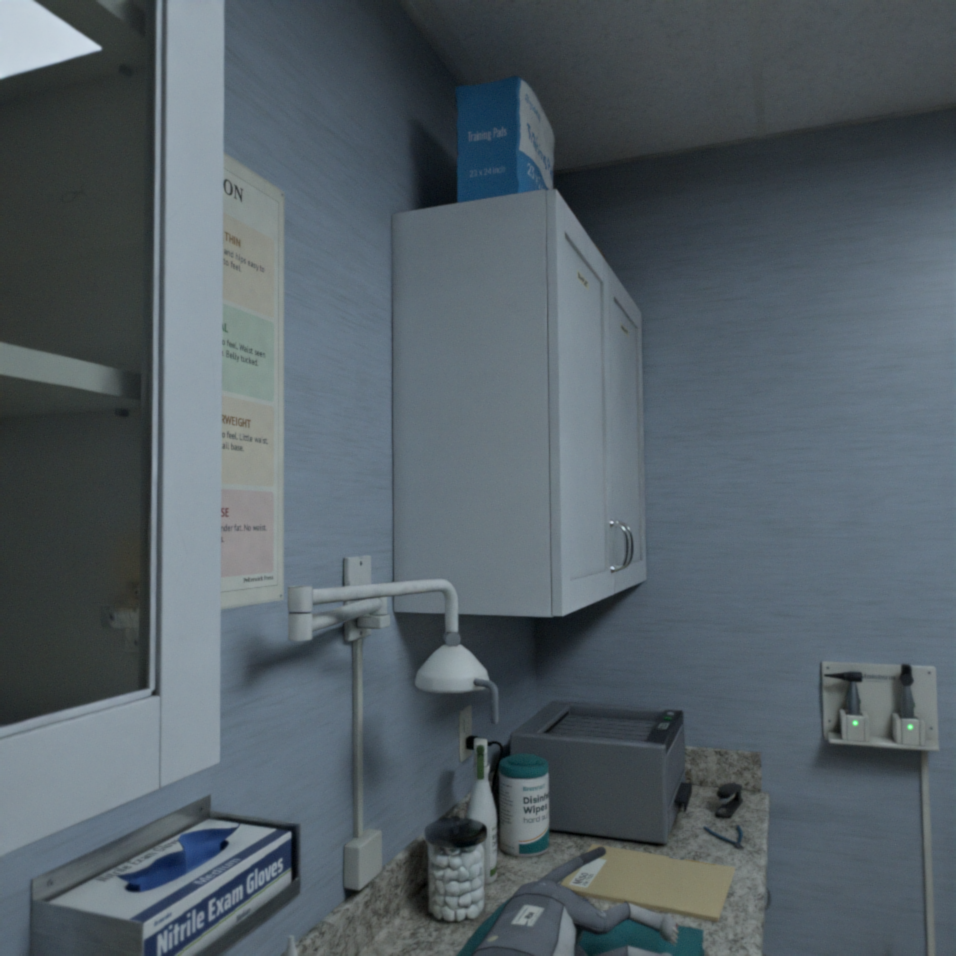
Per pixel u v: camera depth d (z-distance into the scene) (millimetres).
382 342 1503
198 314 542
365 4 1475
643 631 2257
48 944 769
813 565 2109
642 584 2264
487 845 1589
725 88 1942
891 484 2052
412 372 1519
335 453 1334
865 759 2046
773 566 2144
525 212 1452
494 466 1453
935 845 1983
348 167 1400
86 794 445
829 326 2120
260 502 1137
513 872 1642
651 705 2241
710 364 2224
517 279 1452
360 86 1449
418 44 1692
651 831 1765
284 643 1185
